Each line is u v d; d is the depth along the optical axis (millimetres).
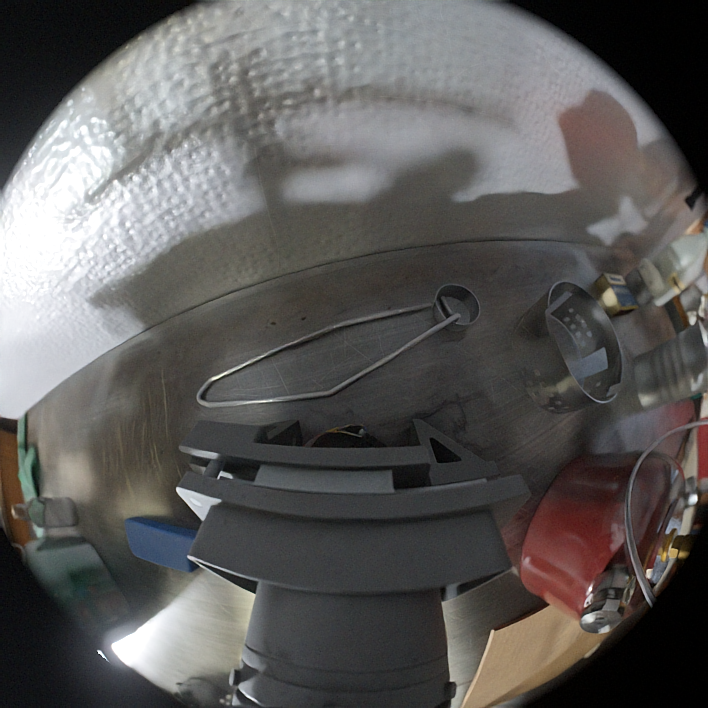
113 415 135
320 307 161
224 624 74
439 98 62
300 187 108
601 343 113
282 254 155
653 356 100
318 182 108
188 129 51
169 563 80
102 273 91
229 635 69
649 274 122
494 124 73
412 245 180
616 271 181
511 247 183
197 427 73
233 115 55
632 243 196
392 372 143
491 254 178
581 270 177
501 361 142
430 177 117
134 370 150
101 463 118
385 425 132
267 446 67
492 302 159
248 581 54
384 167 106
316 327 156
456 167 109
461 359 144
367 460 62
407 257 176
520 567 86
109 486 111
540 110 52
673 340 71
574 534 60
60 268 60
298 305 163
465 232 173
